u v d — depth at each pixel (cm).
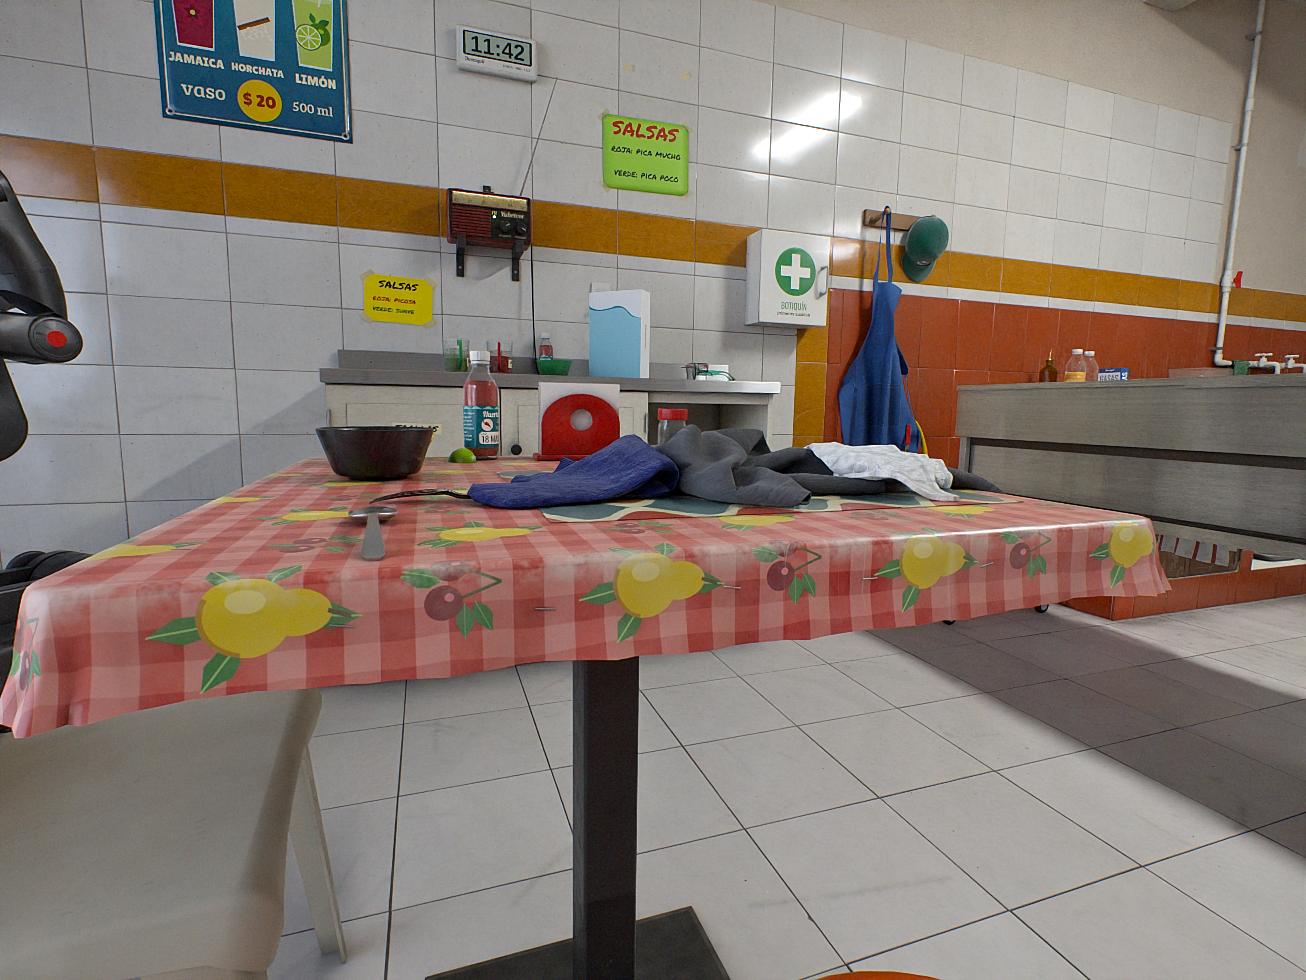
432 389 178.7
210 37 184.7
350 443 61.8
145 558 31.7
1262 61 335.0
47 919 46.7
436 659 31.1
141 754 70.2
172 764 68.1
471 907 105.4
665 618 35.2
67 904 48.2
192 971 47.7
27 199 175.9
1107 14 296.3
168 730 74.6
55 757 70.2
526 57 211.1
